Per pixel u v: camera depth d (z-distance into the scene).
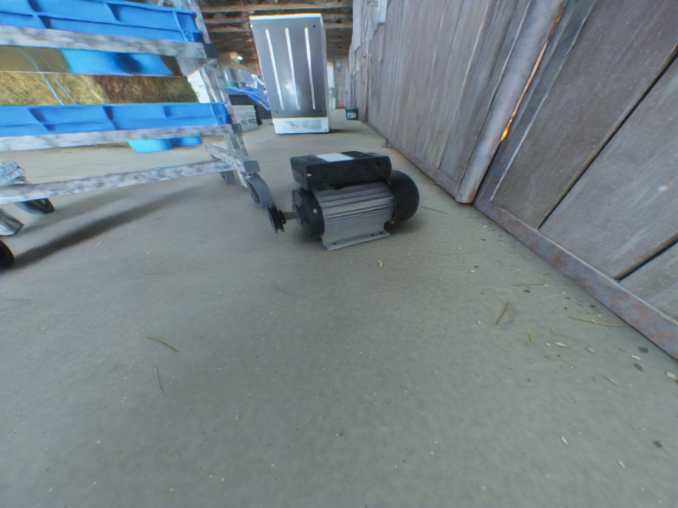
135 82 2.010
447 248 0.512
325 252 0.510
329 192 0.470
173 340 0.326
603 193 0.358
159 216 0.706
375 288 0.407
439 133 0.807
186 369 0.289
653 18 0.296
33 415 0.249
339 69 15.602
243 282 0.430
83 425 0.240
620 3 0.330
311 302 0.382
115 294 0.410
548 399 0.250
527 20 0.410
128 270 0.471
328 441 0.223
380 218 0.526
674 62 0.278
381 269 0.453
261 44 2.080
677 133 0.277
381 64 2.203
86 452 0.221
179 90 2.444
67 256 0.523
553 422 0.232
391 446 0.219
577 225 0.399
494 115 0.513
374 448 0.218
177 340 0.325
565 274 0.417
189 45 0.465
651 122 0.300
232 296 0.399
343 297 0.390
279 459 0.213
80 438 0.231
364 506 0.187
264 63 2.179
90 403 0.258
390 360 0.292
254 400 0.256
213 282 0.432
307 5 7.216
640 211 0.314
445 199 0.768
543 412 0.240
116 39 0.412
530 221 0.499
